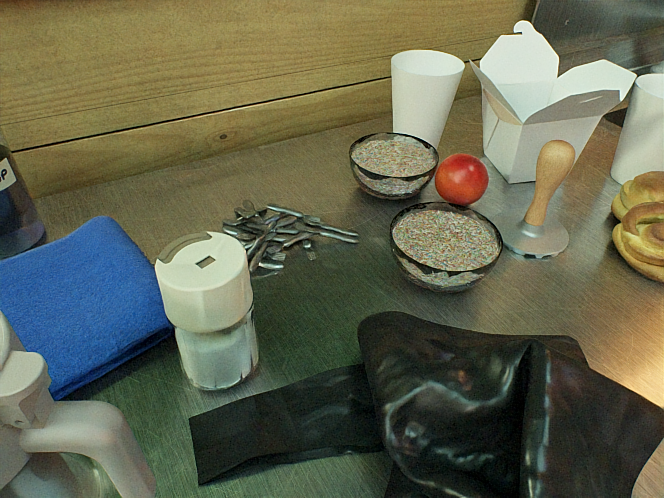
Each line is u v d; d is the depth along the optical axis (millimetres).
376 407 318
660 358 396
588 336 412
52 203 535
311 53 627
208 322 309
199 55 560
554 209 550
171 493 307
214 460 319
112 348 369
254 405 349
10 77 484
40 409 213
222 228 489
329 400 351
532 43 590
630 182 543
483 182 519
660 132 530
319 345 397
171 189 562
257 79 612
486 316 426
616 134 695
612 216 543
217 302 302
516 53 591
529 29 585
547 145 449
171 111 582
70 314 390
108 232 451
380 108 735
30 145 528
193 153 629
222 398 358
